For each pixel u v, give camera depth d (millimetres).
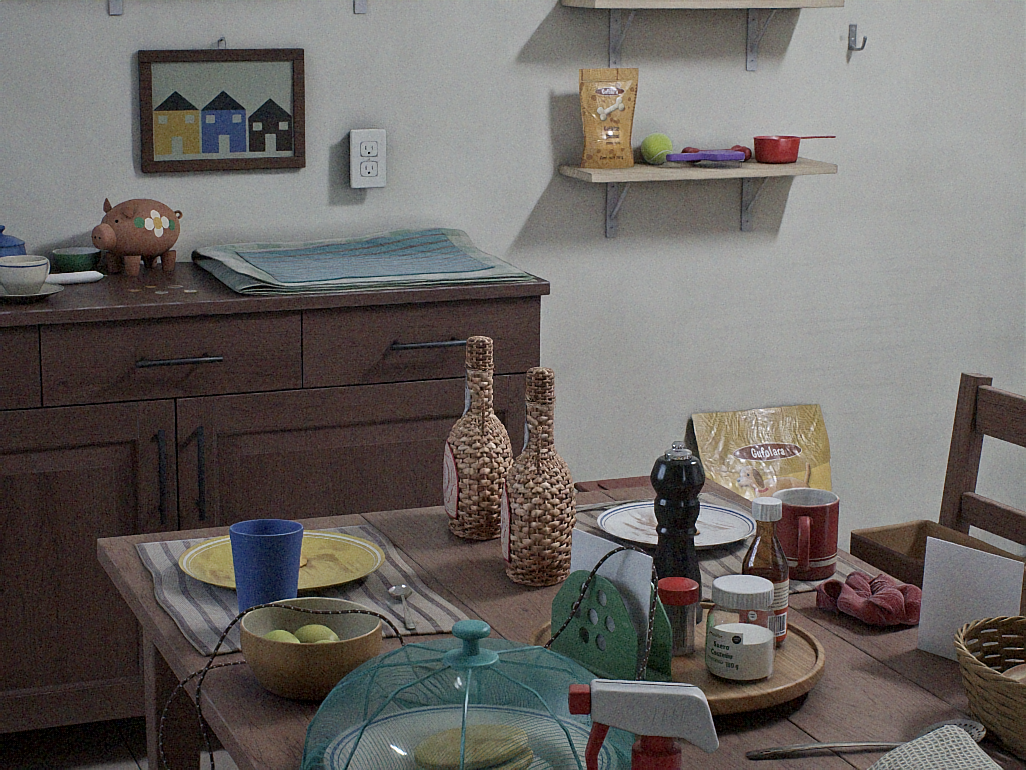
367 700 1957
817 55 4475
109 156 3968
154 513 3684
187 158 4014
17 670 3651
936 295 4706
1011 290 4777
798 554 2398
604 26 4284
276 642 2015
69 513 3629
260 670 2038
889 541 2759
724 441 4532
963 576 2168
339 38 4086
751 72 4426
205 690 2082
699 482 2163
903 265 4658
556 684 1969
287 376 3723
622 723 1356
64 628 3667
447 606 2336
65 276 3767
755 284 4531
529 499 2386
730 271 4503
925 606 2209
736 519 2644
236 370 3687
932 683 2118
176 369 3647
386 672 1956
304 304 3693
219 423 3695
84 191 3964
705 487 2859
